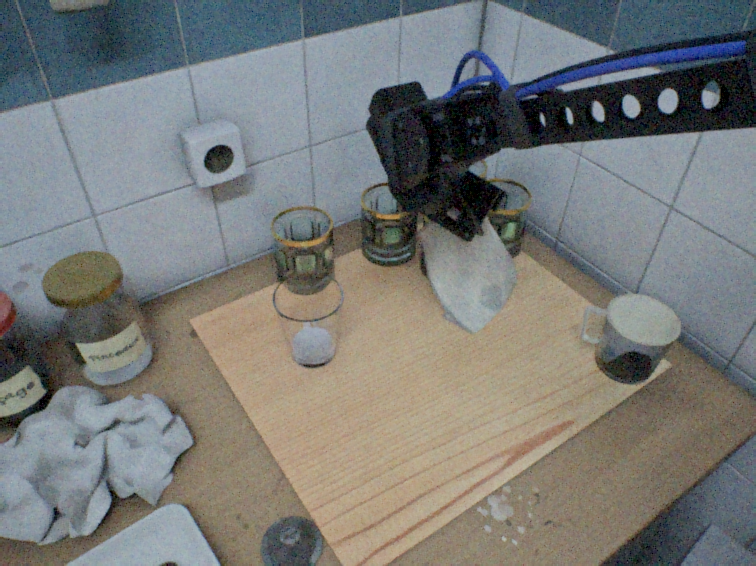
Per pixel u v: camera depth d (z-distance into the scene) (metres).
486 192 0.667
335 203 0.933
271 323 0.799
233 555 0.575
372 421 0.687
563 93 0.378
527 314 0.816
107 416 0.640
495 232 0.779
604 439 0.675
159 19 0.631
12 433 0.672
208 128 0.720
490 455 0.656
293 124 0.805
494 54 0.895
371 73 0.829
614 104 0.344
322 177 0.887
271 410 0.697
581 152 0.830
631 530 0.596
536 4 0.795
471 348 0.770
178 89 0.687
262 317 0.807
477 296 0.812
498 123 0.449
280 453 0.655
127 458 0.624
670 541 0.974
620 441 0.673
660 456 0.659
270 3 0.690
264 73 0.737
